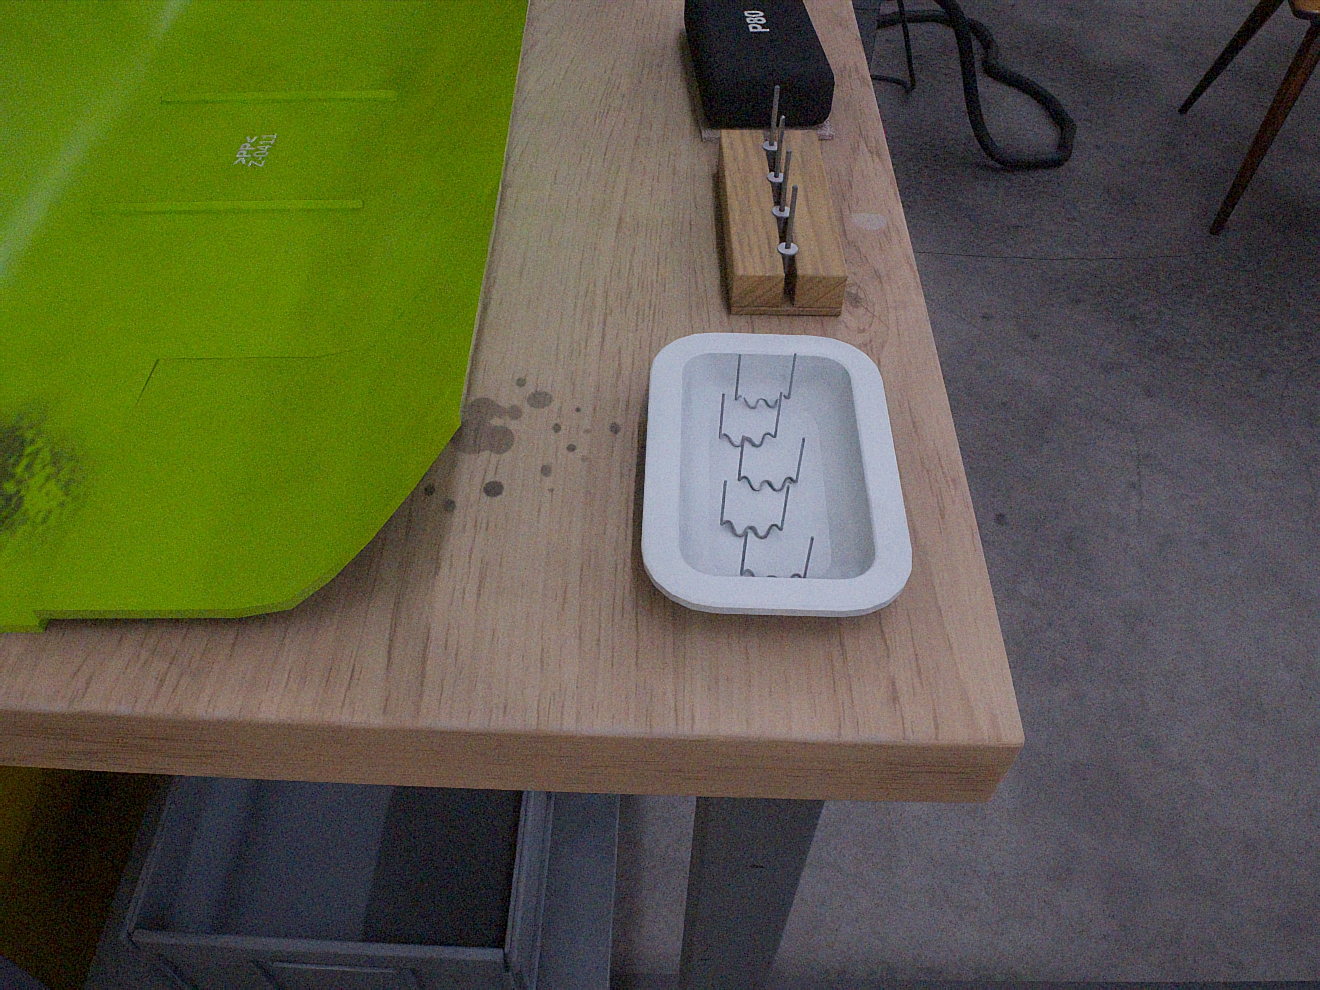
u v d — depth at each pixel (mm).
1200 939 1101
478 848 965
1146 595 1414
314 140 487
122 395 366
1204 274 1921
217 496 329
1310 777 1231
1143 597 1412
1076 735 1268
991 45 2494
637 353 392
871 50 1924
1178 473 1571
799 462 333
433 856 959
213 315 398
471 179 372
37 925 904
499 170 337
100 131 484
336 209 445
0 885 850
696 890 452
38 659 297
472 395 375
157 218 442
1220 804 1207
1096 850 1169
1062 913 1120
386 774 308
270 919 915
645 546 304
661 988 1063
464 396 256
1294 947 1094
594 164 482
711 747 290
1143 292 1878
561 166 480
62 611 295
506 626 308
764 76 480
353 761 303
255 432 351
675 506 315
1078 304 1849
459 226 356
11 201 427
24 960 884
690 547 319
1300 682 1322
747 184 436
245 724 288
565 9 597
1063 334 1790
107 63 510
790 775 302
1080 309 1839
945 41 2560
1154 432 1631
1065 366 1733
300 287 410
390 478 279
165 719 288
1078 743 1261
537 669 298
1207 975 1075
